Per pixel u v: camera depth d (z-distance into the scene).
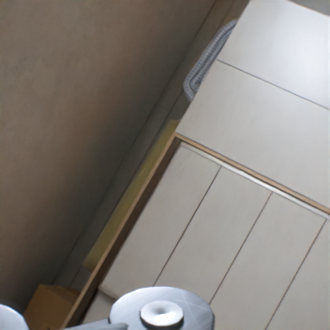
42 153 3.854
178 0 4.289
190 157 3.857
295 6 3.871
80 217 4.445
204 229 3.741
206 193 3.783
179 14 4.365
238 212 3.711
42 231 4.173
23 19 3.304
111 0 3.770
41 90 3.624
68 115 3.896
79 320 3.839
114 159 4.476
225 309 3.613
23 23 3.316
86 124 4.070
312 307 3.496
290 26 3.852
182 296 0.137
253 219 3.680
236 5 4.673
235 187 3.747
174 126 4.063
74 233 4.469
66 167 4.092
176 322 0.130
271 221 3.651
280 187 3.663
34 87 3.571
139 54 4.200
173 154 3.885
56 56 3.605
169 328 0.129
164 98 4.623
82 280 4.530
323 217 3.582
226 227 3.711
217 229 3.722
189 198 3.804
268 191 3.692
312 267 3.540
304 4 4.540
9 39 3.287
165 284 3.732
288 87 3.775
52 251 4.353
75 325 3.839
